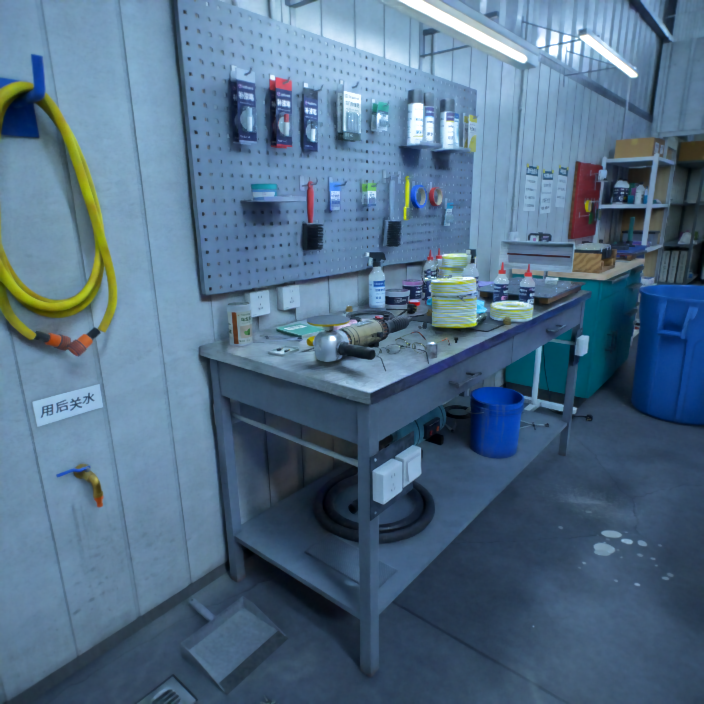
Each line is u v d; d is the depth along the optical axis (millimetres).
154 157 1434
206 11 1430
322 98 1823
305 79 1748
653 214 5215
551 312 2112
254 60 1578
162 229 1489
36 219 1235
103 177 1338
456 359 1516
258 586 1841
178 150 1486
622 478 2528
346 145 1960
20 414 1279
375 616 1439
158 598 1696
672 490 2418
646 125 5751
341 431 1330
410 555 1693
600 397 3579
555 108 3622
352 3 1924
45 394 1317
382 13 2062
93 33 1262
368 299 2309
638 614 1695
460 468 2245
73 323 1341
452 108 2327
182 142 1491
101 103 1304
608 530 2130
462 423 2704
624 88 5121
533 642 1592
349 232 2059
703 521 2182
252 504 1960
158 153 1441
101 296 1385
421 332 1756
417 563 1655
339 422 1327
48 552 1391
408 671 1498
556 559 1961
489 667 1508
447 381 1546
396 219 2291
